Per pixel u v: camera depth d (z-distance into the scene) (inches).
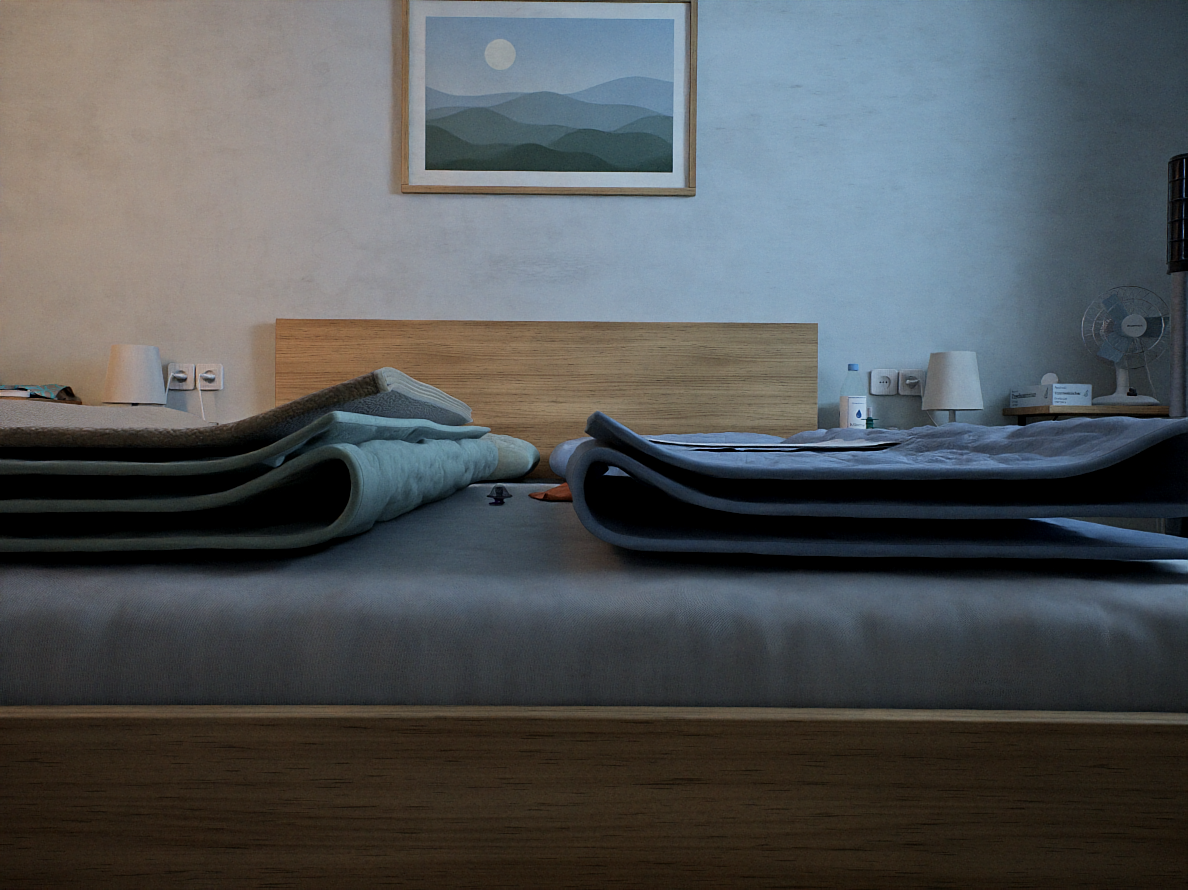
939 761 26.40
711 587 29.24
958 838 26.41
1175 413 59.41
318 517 35.81
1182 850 26.44
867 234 107.12
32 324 106.66
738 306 107.07
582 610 28.52
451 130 106.50
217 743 26.29
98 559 33.34
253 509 41.05
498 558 33.37
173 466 30.77
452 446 53.30
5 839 26.27
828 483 42.96
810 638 28.10
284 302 106.80
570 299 106.97
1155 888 26.44
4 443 31.38
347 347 105.09
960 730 26.40
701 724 26.36
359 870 26.32
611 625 28.25
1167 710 27.96
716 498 30.85
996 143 107.17
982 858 26.41
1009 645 28.16
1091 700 27.90
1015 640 28.19
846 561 34.23
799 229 107.08
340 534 31.23
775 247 107.07
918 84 107.10
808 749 26.38
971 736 26.40
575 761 26.35
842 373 107.16
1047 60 107.17
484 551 36.15
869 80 107.07
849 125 107.07
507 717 26.35
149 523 34.27
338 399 31.80
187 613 28.29
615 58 106.57
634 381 105.27
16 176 106.60
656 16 106.60
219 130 106.70
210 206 106.72
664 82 106.61
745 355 105.32
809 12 107.01
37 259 106.64
